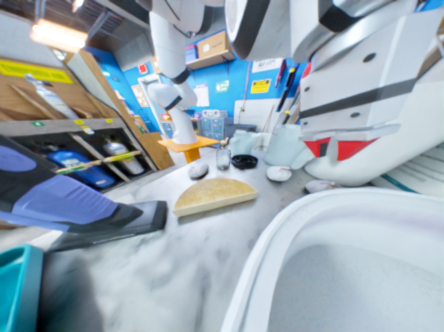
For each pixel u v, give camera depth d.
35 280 0.085
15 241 0.730
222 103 2.142
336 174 0.200
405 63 0.070
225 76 1.804
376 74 0.074
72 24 2.152
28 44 0.752
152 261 0.102
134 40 2.211
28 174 0.058
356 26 0.071
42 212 0.065
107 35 2.497
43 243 0.116
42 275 0.093
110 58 2.756
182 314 0.075
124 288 0.086
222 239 0.120
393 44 0.064
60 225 0.079
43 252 0.108
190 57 1.677
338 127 0.107
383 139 0.142
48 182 0.065
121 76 3.044
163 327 0.071
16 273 0.092
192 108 2.613
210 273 0.095
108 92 0.860
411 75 0.075
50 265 0.099
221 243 0.116
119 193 1.163
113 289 0.086
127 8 1.502
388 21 0.066
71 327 0.071
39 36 0.769
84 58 0.712
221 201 0.147
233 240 0.119
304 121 0.138
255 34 0.119
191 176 0.221
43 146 0.889
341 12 0.065
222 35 1.321
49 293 0.084
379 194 0.076
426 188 0.142
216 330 0.070
